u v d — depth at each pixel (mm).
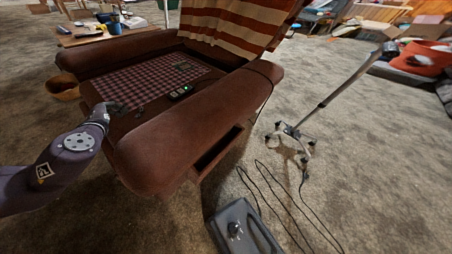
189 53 1246
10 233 567
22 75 1412
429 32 1837
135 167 307
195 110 434
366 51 2199
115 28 962
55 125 968
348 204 675
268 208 654
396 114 1154
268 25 644
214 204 660
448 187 747
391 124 1070
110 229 584
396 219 638
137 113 571
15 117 1010
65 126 965
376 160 848
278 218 628
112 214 621
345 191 717
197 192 694
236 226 455
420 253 560
